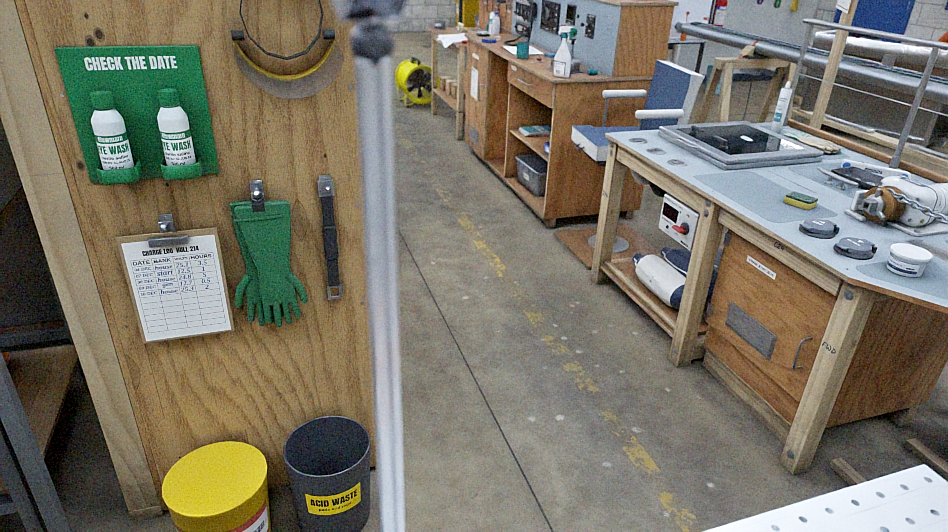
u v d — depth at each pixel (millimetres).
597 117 3721
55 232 1506
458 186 4575
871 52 5653
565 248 3751
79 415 2368
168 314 1657
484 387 2596
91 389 1720
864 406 2319
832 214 2254
